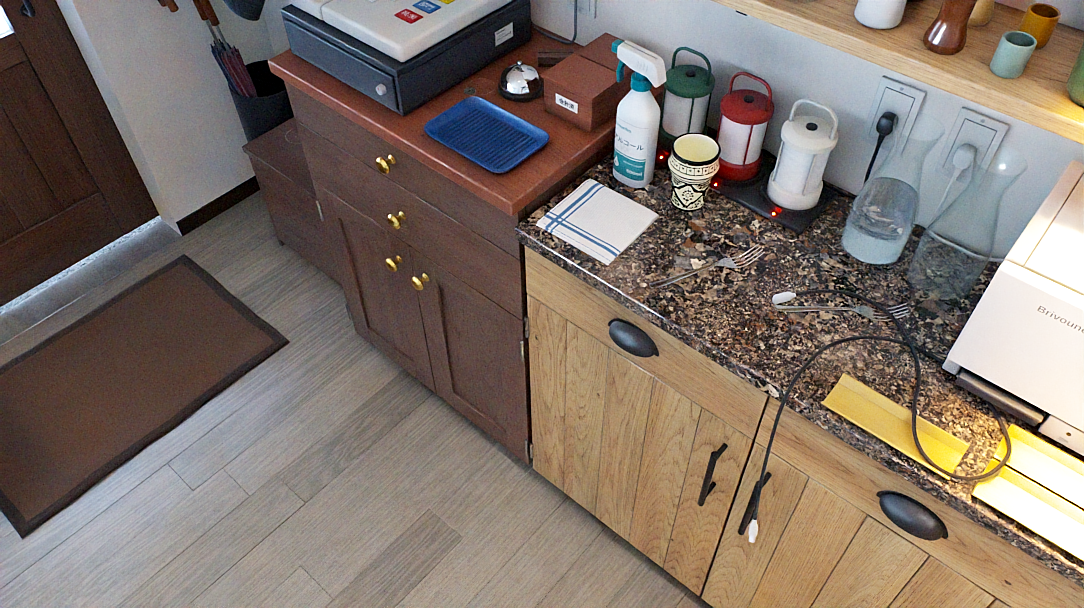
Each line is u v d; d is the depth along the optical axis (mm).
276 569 1893
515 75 1490
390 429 2147
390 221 1631
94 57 2175
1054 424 1050
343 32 1488
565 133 1447
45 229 2410
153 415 2169
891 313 1228
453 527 1961
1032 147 1164
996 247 1293
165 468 2072
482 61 1567
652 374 1378
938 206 1320
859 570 1299
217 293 2459
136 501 2010
